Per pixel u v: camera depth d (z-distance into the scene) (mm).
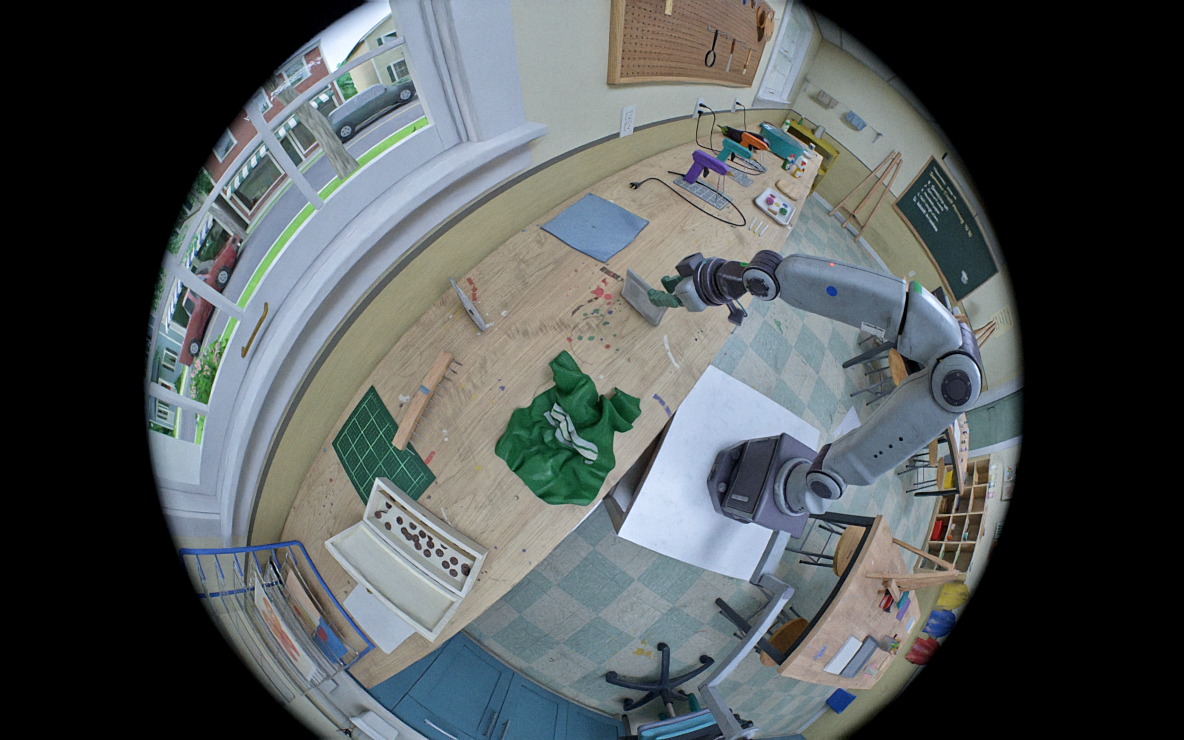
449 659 699
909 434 127
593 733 568
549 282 583
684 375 526
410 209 318
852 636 337
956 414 61
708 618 1048
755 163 808
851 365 1359
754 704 706
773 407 682
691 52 320
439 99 235
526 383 521
